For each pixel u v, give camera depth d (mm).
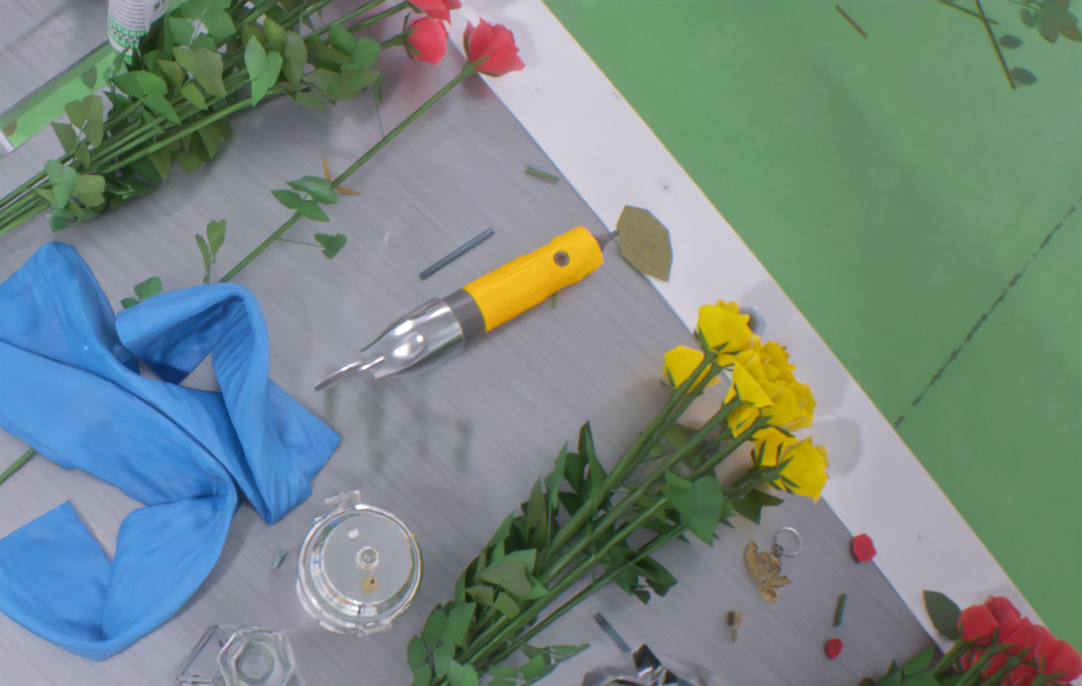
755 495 1528
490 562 1515
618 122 1656
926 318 2484
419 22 1612
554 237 1638
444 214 1644
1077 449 2443
